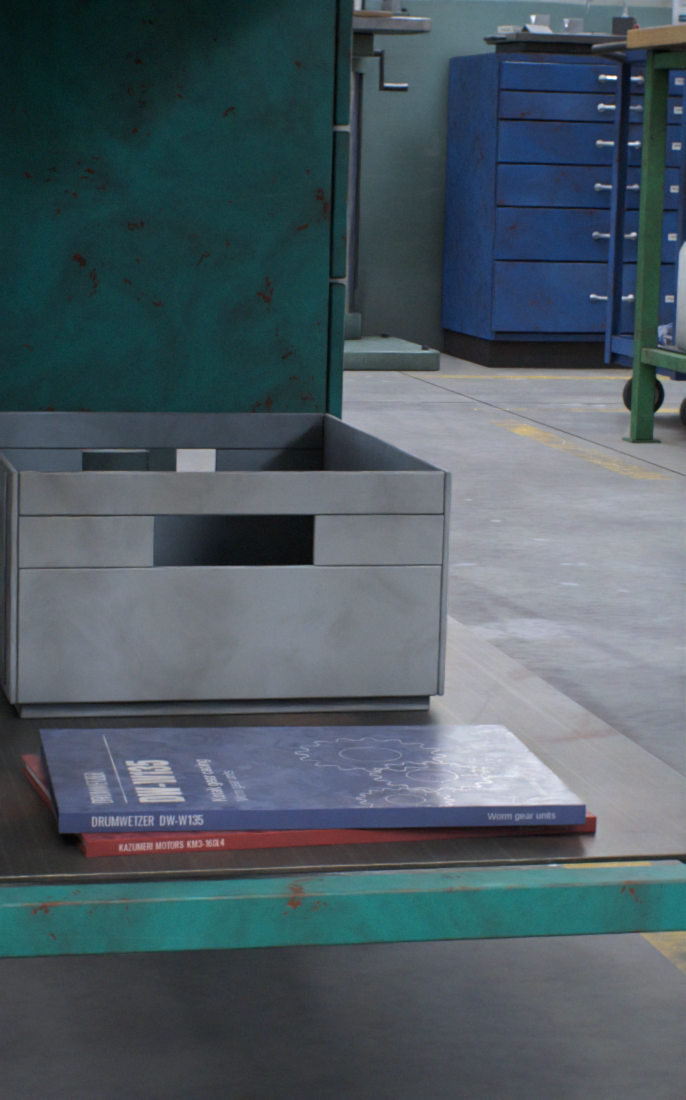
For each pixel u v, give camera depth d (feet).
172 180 8.374
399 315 25.905
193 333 8.464
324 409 8.598
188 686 5.883
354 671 5.962
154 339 8.440
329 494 5.886
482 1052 5.737
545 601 11.608
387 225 25.740
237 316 8.487
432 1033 5.852
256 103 8.395
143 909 4.518
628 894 4.712
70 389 8.405
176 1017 5.913
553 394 21.838
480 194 24.530
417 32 23.826
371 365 23.689
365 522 5.914
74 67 8.252
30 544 5.756
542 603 11.554
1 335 8.331
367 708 6.010
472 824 4.893
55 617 5.793
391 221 25.742
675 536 13.737
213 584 5.859
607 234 24.193
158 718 5.888
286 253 8.490
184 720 5.874
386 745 5.368
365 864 4.727
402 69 25.535
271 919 4.572
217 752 5.265
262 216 8.455
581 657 10.324
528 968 6.341
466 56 25.049
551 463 16.881
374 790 4.985
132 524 5.798
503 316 24.228
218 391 8.511
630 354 19.655
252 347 8.513
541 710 6.085
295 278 8.509
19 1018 5.877
